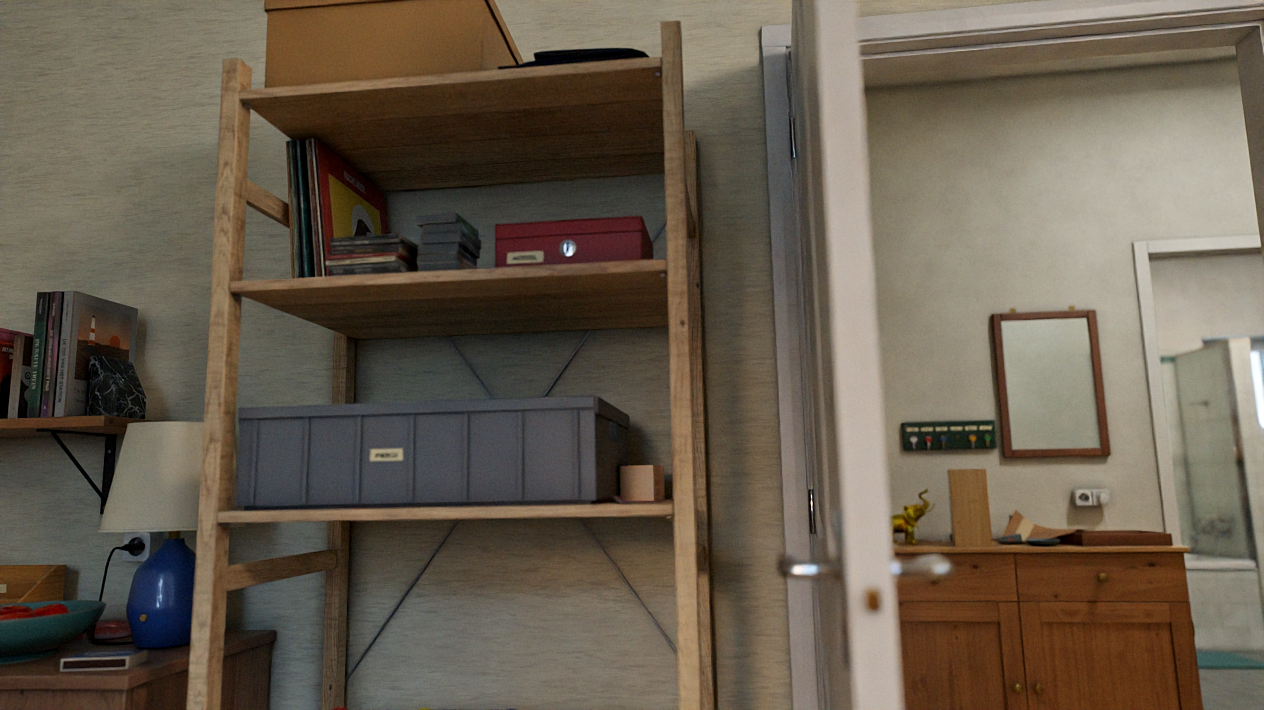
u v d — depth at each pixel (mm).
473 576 1823
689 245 1809
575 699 1759
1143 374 3641
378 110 1548
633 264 1361
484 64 1529
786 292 1811
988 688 3150
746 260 1846
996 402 3700
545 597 1797
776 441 1782
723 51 1923
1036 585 3173
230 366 1443
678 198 1366
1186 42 1910
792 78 1876
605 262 1368
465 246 1449
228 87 1501
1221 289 6599
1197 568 5666
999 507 3637
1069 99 3850
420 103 1523
